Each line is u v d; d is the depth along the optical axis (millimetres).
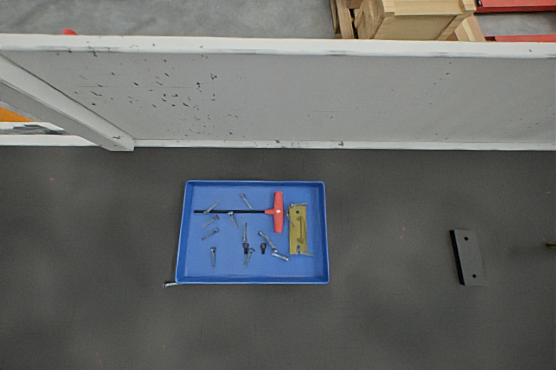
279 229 401
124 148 444
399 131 419
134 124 395
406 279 405
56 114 308
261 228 421
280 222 404
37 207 429
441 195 447
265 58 237
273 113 354
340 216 433
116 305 387
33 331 375
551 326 388
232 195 437
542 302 398
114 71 259
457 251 409
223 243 413
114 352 368
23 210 427
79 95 307
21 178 444
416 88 288
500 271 411
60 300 387
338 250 416
